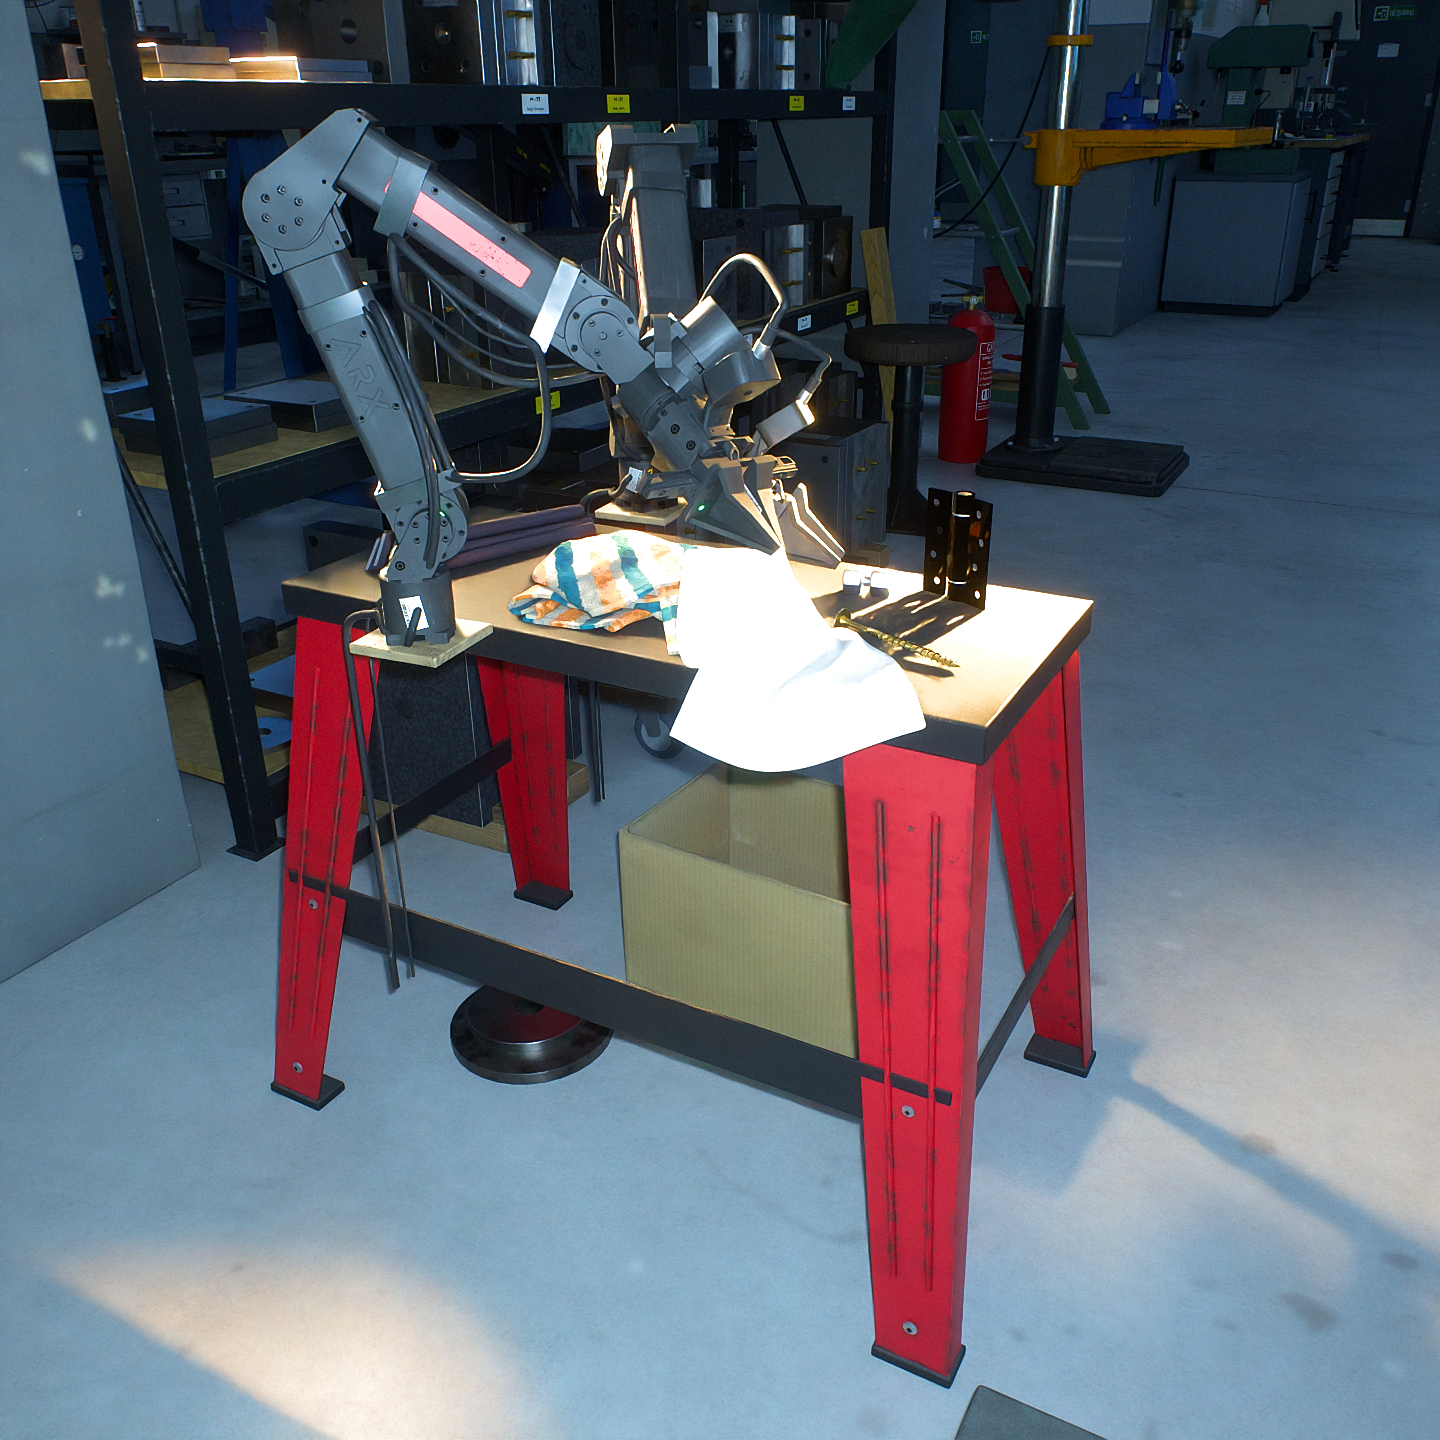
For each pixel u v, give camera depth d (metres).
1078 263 6.366
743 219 3.048
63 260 1.587
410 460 1.070
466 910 1.858
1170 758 2.268
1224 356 5.889
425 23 2.171
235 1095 1.512
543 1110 1.484
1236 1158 1.406
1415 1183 1.371
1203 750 2.295
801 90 3.045
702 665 0.982
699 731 0.986
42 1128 1.466
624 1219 1.337
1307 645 2.735
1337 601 2.975
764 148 3.785
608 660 1.149
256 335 6.735
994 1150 1.420
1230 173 6.884
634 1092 1.510
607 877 1.934
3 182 1.505
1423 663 2.641
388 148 0.973
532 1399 1.151
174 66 1.747
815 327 3.356
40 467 1.614
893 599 1.255
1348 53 10.676
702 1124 1.461
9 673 1.631
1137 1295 1.245
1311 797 2.136
